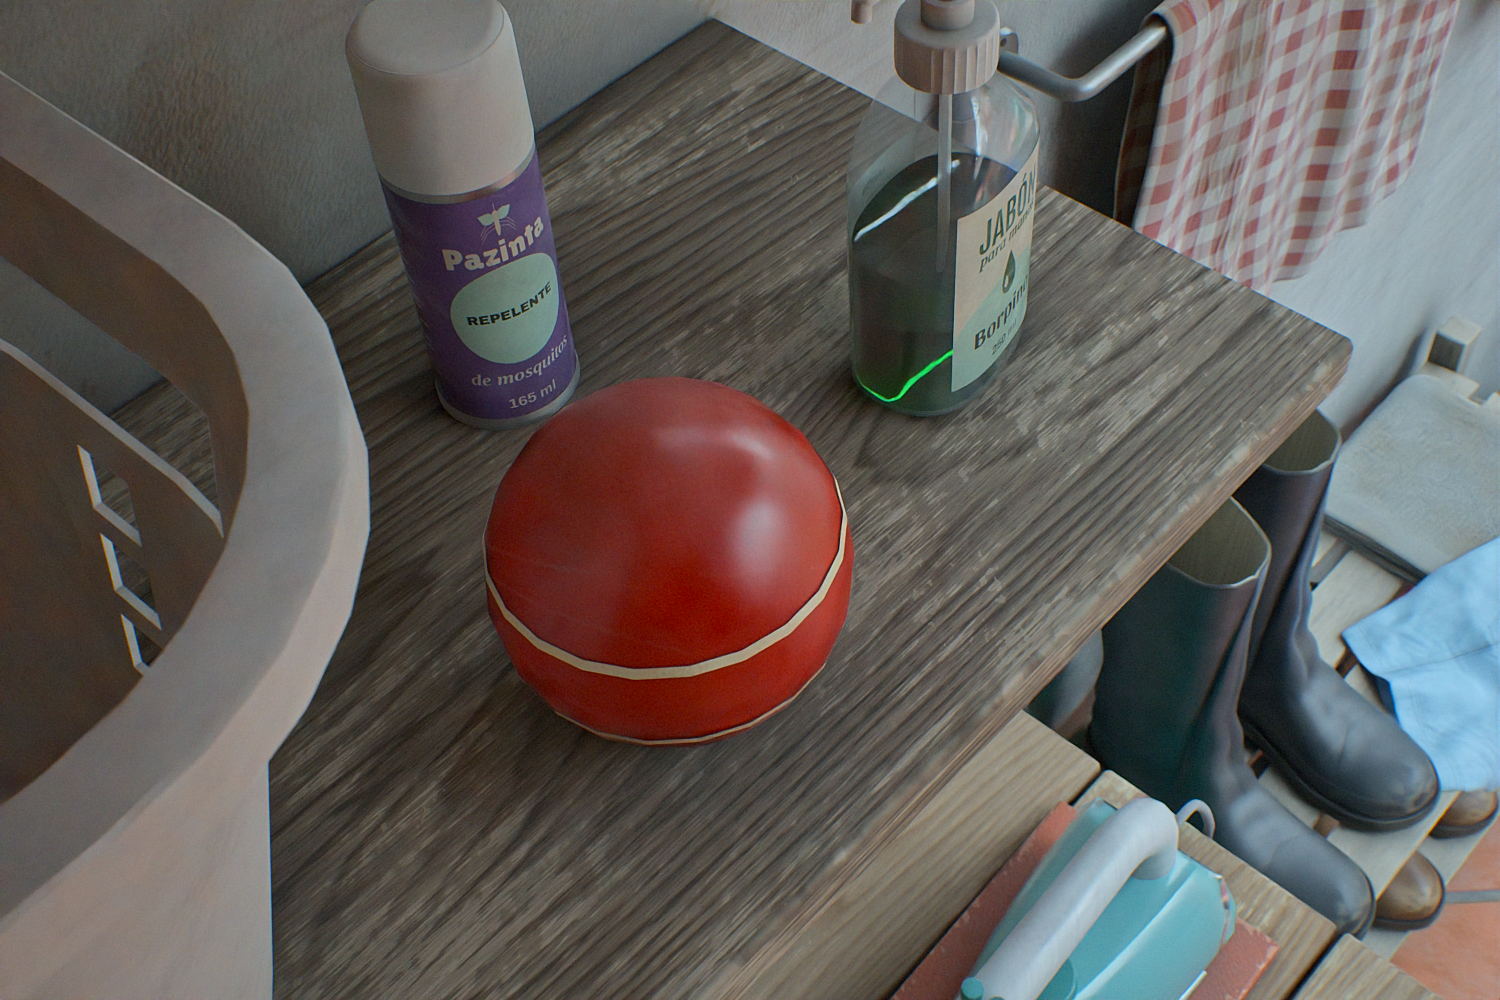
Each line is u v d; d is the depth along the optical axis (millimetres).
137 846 269
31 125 379
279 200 646
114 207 360
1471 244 1921
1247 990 1047
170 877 328
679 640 457
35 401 428
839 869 504
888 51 893
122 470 412
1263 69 1071
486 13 523
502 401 608
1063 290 648
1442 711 1642
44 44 546
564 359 615
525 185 554
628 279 666
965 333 581
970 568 567
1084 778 1162
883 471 596
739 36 763
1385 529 1761
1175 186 1071
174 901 335
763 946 489
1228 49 1041
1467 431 1842
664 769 524
